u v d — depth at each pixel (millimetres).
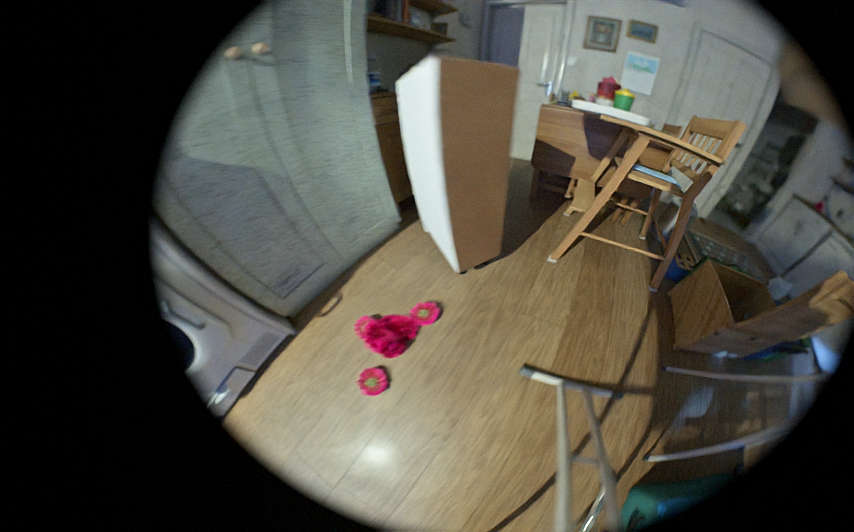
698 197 1484
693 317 524
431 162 421
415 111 390
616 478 170
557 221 1198
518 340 597
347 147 511
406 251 876
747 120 750
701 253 1068
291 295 433
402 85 417
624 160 538
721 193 1276
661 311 698
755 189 1663
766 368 308
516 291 766
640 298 760
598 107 438
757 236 1260
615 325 652
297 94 252
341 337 483
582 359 542
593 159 992
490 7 937
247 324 239
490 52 1373
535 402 420
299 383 286
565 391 450
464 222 547
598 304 734
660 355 526
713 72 675
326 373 359
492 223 629
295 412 196
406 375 442
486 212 576
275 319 357
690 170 536
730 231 1478
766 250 1105
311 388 293
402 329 531
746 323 274
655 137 449
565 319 674
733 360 422
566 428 255
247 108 143
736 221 1796
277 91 192
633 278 860
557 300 744
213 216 152
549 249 986
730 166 1099
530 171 1875
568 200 1446
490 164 463
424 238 963
